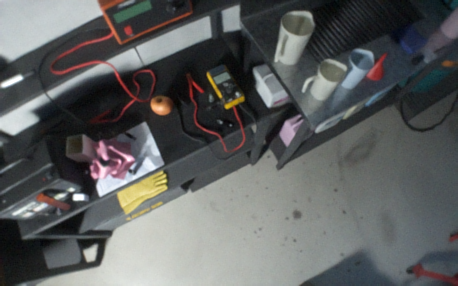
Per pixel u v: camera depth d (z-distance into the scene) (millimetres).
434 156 1912
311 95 1079
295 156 1774
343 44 1177
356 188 1847
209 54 1208
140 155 1057
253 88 1148
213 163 1451
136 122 1104
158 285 1655
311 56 1142
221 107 1091
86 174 1030
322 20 1230
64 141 1081
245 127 1098
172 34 1113
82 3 768
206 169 1441
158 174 1424
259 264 1697
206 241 1749
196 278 1671
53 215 979
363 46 1164
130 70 1180
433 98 1933
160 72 1180
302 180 1873
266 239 1749
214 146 1482
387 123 2007
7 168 813
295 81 1101
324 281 1649
